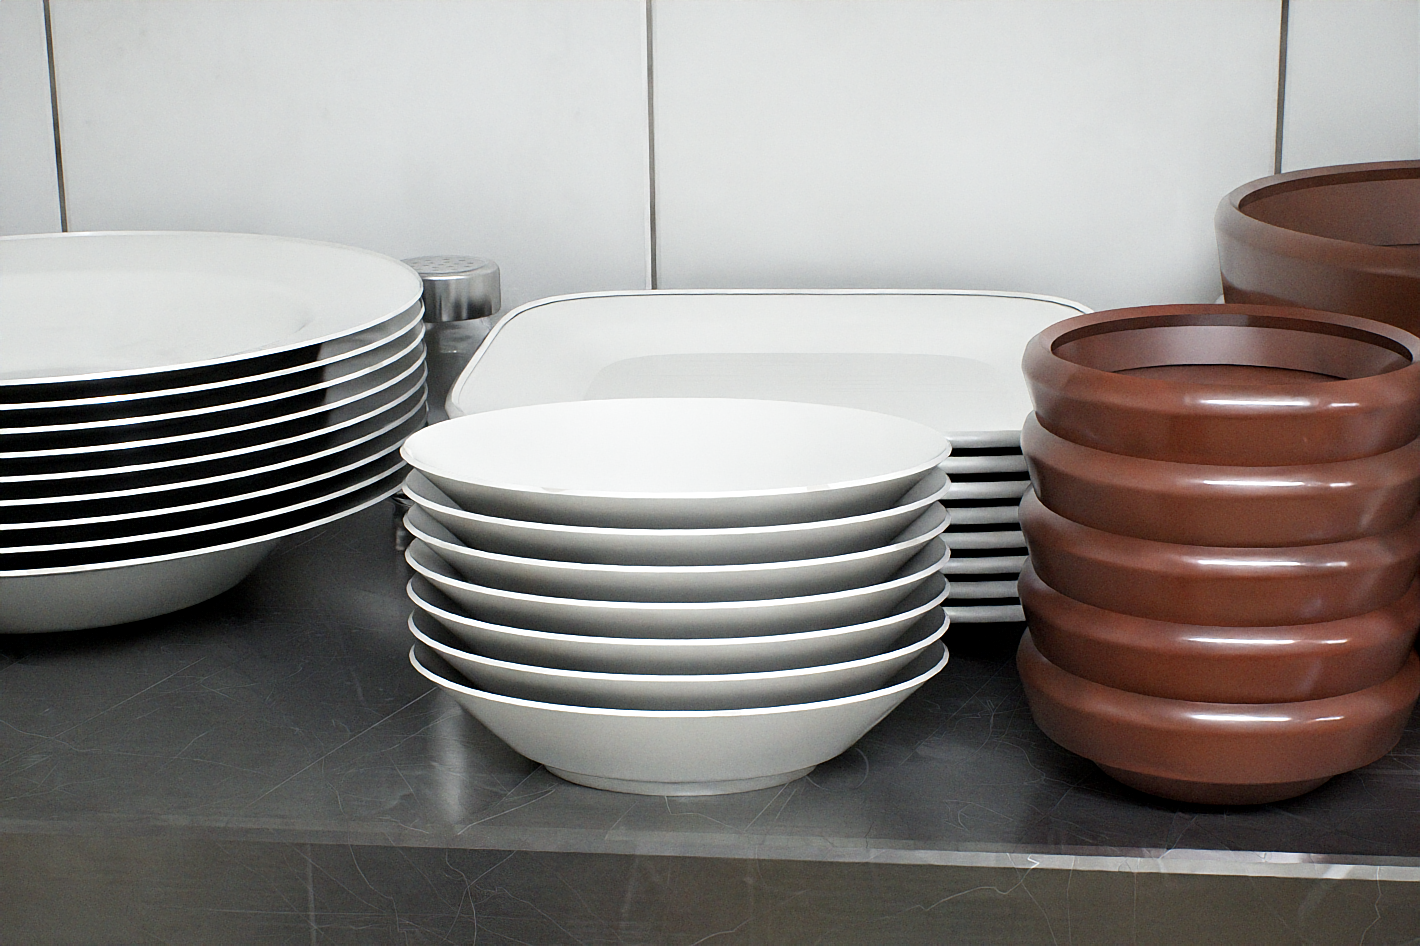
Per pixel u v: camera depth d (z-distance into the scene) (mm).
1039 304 822
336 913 594
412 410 733
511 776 617
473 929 591
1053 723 594
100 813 599
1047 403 578
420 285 753
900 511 579
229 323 795
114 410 677
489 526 578
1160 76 827
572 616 576
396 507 846
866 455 624
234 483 709
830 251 855
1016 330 807
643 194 857
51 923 604
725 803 599
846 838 579
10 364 798
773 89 843
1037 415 591
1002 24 828
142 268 821
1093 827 583
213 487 703
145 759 631
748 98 844
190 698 673
